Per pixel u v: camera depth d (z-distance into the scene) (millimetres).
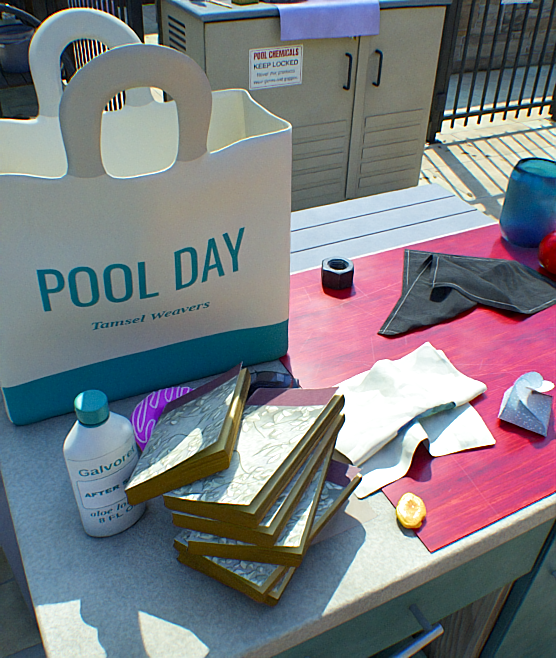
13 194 608
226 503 557
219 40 2458
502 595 943
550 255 1048
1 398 818
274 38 2553
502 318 978
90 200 624
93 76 535
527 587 904
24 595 1400
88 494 616
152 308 739
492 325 964
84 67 528
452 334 944
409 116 3069
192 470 585
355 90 2850
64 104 549
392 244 1757
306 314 973
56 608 599
